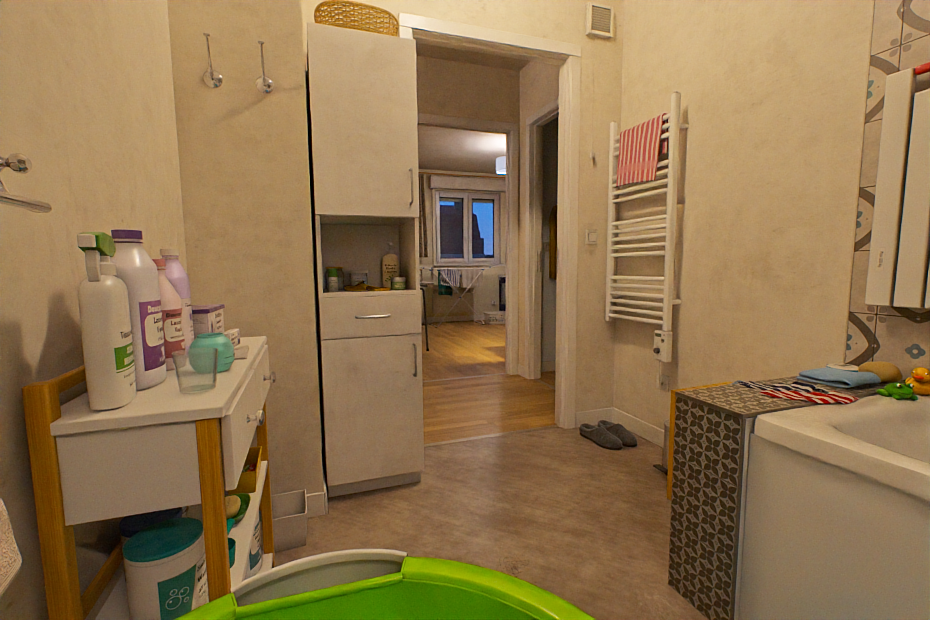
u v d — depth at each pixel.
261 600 0.330
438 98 3.342
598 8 2.294
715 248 1.910
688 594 1.213
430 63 3.297
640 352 2.375
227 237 1.476
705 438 1.138
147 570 0.680
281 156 1.507
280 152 1.505
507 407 2.902
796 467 0.945
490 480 1.917
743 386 1.261
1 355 0.566
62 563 0.608
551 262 3.712
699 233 1.985
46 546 0.600
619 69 2.408
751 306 1.766
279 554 1.436
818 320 1.535
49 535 0.600
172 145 1.349
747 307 1.782
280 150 1.504
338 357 1.697
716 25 1.859
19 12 0.635
